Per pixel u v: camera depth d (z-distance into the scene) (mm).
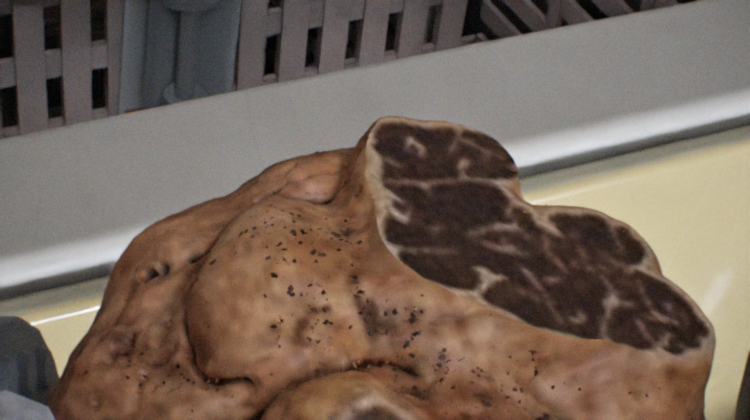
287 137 213
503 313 86
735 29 242
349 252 88
